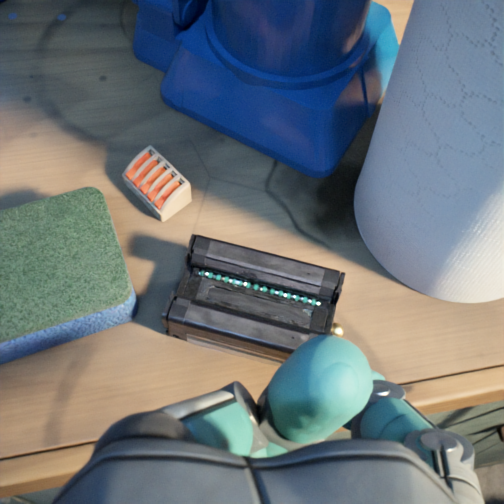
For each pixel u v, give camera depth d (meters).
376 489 0.090
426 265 0.310
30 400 0.297
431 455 0.158
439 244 0.291
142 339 0.314
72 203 0.313
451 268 0.303
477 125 0.225
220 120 0.370
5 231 0.304
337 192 0.361
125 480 0.091
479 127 0.225
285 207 0.355
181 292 0.313
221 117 0.368
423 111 0.244
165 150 0.370
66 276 0.294
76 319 0.293
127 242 0.340
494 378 0.314
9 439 0.288
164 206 0.339
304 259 0.340
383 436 0.177
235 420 0.139
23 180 0.355
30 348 0.299
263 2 0.299
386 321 0.325
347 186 0.364
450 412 0.517
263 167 0.368
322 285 0.306
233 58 0.342
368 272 0.338
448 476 0.149
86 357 0.308
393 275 0.337
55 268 0.296
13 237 0.302
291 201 0.358
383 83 0.388
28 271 0.294
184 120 0.381
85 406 0.297
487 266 0.294
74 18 0.418
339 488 0.090
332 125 0.345
